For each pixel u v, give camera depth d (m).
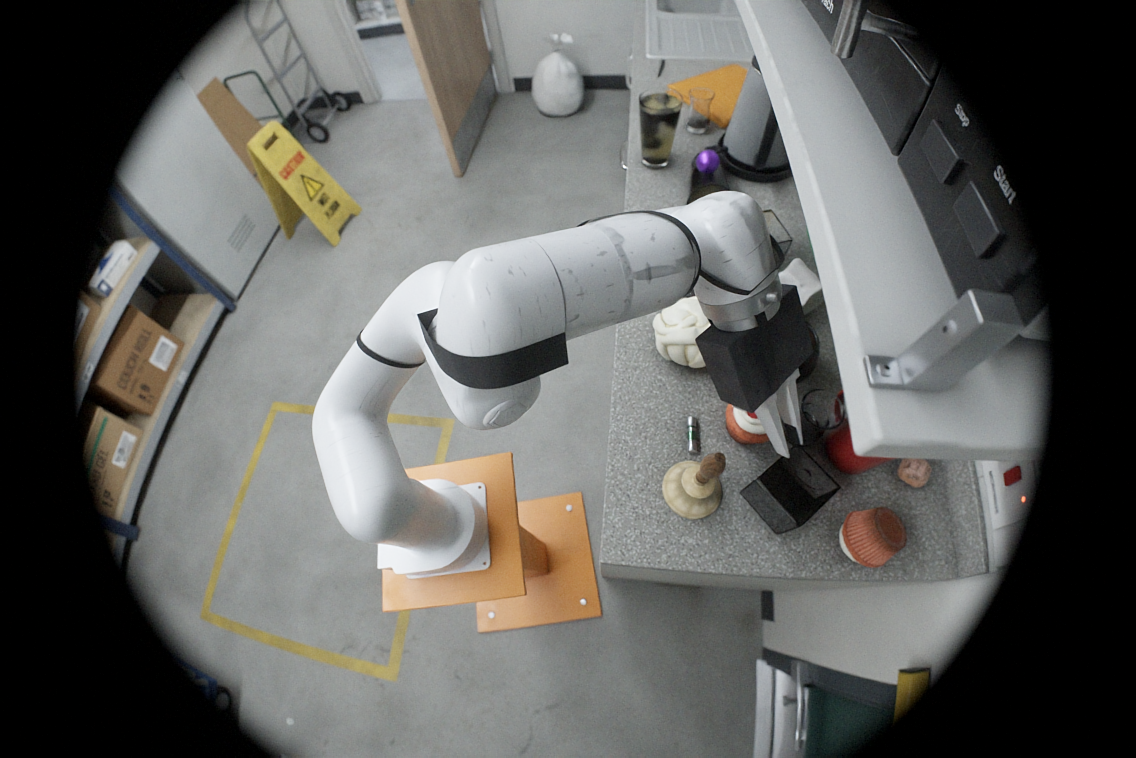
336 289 2.055
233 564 1.455
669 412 0.649
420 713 1.198
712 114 0.978
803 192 0.235
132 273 1.488
